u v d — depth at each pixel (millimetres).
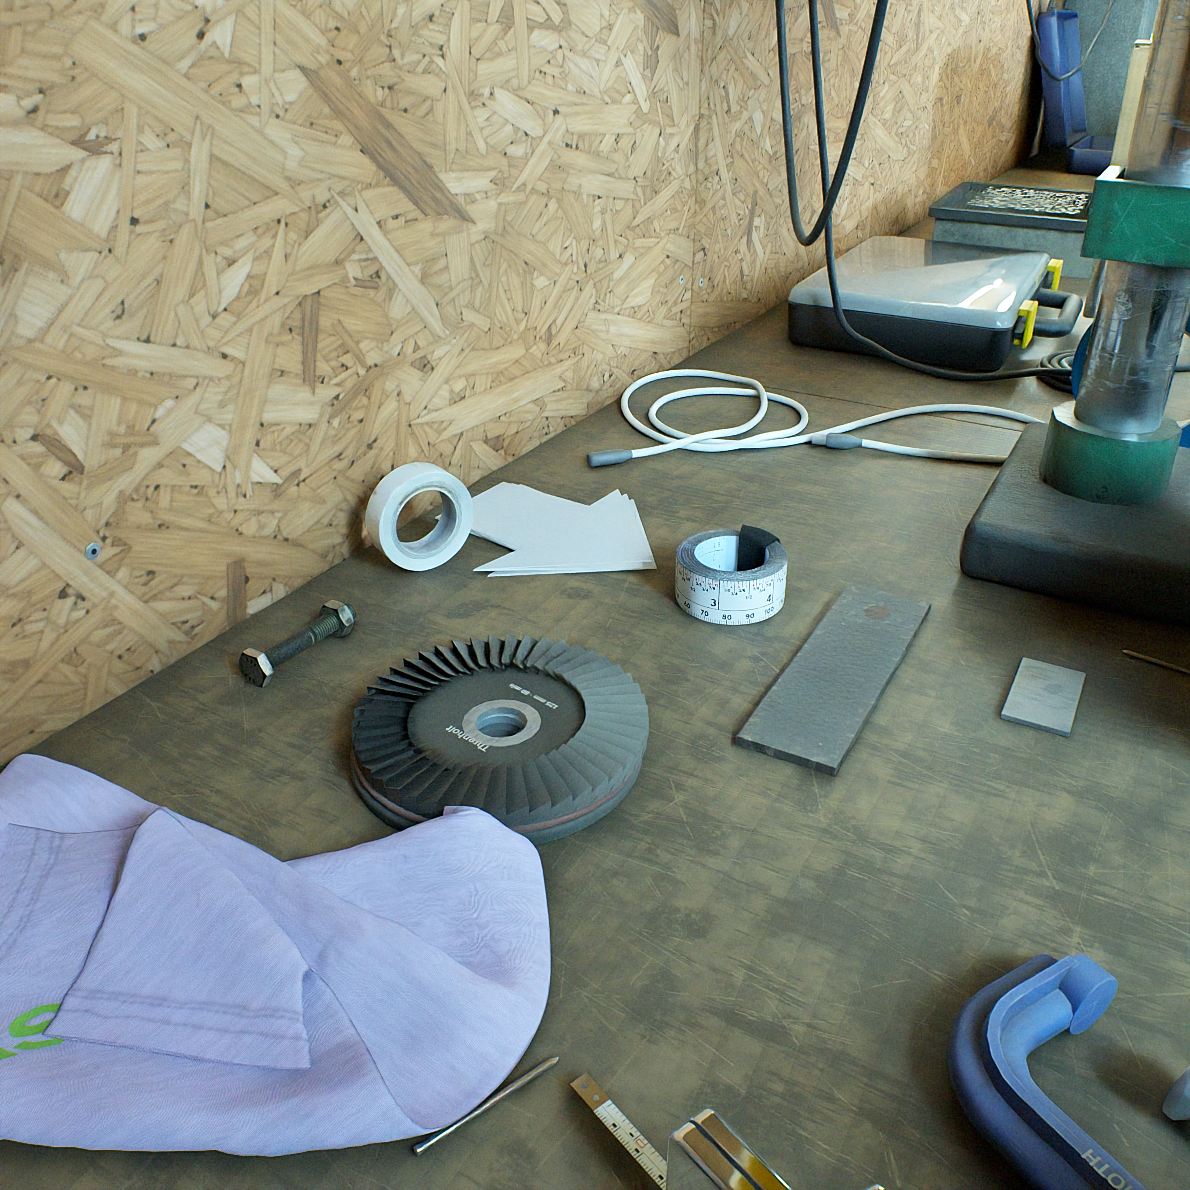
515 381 735
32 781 414
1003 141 2079
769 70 987
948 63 1562
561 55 688
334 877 381
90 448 452
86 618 471
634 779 438
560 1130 302
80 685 477
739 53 921
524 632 546
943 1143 298
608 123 759
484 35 614
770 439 790
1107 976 323
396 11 547
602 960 357
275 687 501
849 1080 316
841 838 410
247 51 472
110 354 449
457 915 367
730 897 383
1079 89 2348
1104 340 582
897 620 547
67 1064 310
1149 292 557
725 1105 309
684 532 650
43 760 428
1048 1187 272
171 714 481
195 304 482
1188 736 467
